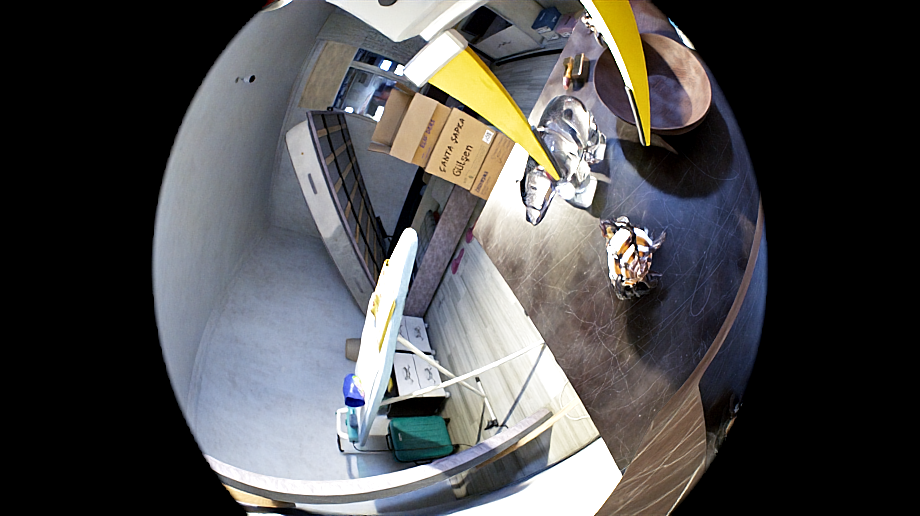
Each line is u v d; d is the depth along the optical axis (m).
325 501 0.275
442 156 1.257
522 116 0.085
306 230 3.016
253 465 0.537
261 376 1.190
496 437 0.749
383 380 0.596
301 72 1.617
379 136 1.325
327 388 1.573
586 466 0.305
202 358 0.709
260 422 0.885
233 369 0.988
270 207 2.498
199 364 0.635
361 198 2.548
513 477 0.992
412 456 1.272
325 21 1.210
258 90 0.928
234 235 1.488
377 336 0.677
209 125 0.447
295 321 1.872
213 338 0.962
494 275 1.633
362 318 2.471
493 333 1.515
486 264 1.741
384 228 3.531
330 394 1.546
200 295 0.820
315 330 1.961
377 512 0.884
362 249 2.009
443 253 2.100
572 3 0.779
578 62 0.227
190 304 0.632
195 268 0.725
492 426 1.284
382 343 0.621
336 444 1.213
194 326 0.670
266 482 0.193
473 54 0.065
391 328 0.577
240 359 1.116
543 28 1.099
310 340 1.835
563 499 0.181
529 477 0.836
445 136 1.196
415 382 1.690
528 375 1.172
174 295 0.383
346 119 2.405
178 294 0.445
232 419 0.668
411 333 2.142
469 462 0.602
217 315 1.130
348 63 1.911
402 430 1.417
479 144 1.287
